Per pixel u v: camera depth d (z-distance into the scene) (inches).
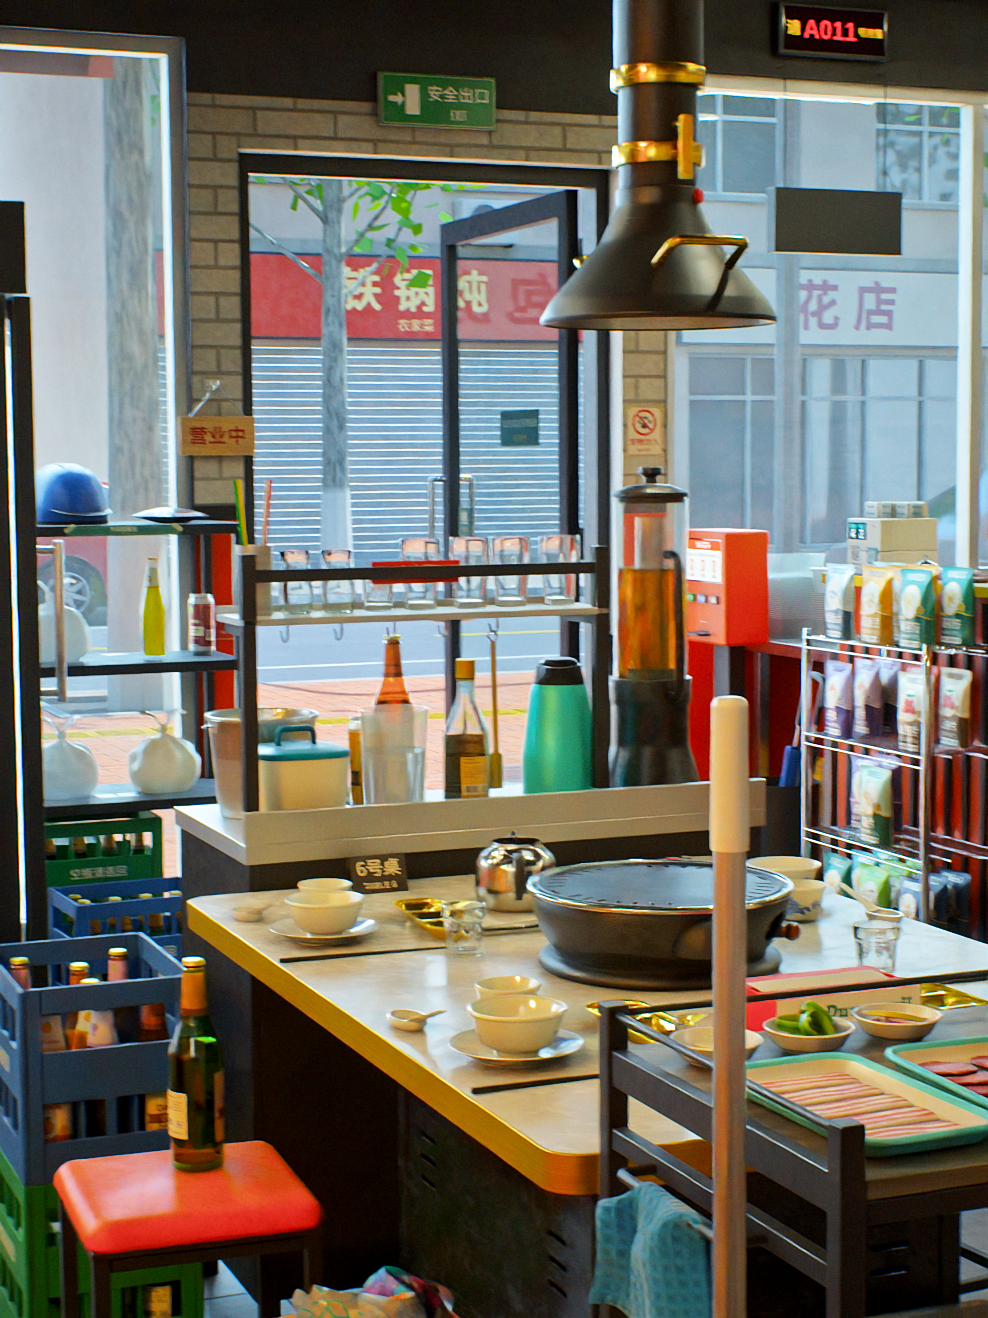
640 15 111.09
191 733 258.12
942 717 232.42
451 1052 100.03
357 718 147.23
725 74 276.78
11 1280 142.97
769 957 115.32
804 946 121.25
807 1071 79.17
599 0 268.56
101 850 251.17
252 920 128.70
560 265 279.44
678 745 152.61
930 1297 109.84
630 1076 81.41
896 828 242.17
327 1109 141.51
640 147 111.58
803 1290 107.07
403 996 110.60
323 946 122.19
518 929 124.97
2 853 186.97
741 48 276.10
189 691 257.64
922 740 222.63
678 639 149.67
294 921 123.14
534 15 265.62
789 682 285.71
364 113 258.87
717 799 63.62
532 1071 96.81
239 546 139.79
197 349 253.63
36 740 187.29
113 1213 115.98
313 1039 140.78
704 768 282.12
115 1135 137.86
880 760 230.04
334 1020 109.27
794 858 135.12
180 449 252.44
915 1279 109.43
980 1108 72.85
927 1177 68.93
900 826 242.15
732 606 263.54
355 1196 142.69
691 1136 87.32
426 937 124.30
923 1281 109.61
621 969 112.24
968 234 292.54
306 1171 141.31
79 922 222.89
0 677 185.76
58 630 188.46
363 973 115.65
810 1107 74.61
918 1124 72.58
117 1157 125.31
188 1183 119.72
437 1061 98.55
